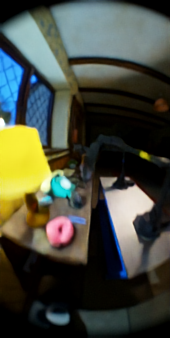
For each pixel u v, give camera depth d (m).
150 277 0.249
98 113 2.318
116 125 4.082
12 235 0.151
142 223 0.349
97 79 0.828
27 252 0.251
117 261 0.375
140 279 0.259
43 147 0.829
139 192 0.750
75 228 0.269
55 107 0.842
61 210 0.354
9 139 0.120
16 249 0.189
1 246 0.121
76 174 0.843
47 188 0.373
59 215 0.321
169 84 0.510
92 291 0.204
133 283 0.240
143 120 2.314
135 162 3.846
